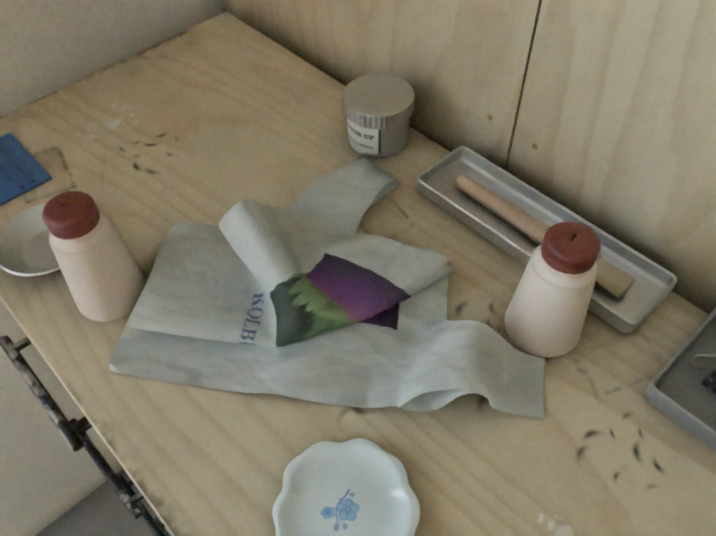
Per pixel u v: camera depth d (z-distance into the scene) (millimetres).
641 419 477
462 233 597
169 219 618
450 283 561
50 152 685
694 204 516
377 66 722
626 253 562
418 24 637
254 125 704
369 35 703
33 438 1146
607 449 464
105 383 508
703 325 504
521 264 573
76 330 541
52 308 556
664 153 511
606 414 481
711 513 434
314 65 817
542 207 608
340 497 437
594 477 451
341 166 659
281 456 467
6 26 725
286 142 685
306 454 453
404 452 466
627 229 583
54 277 577
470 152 642
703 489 444
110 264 508
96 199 638
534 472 455
